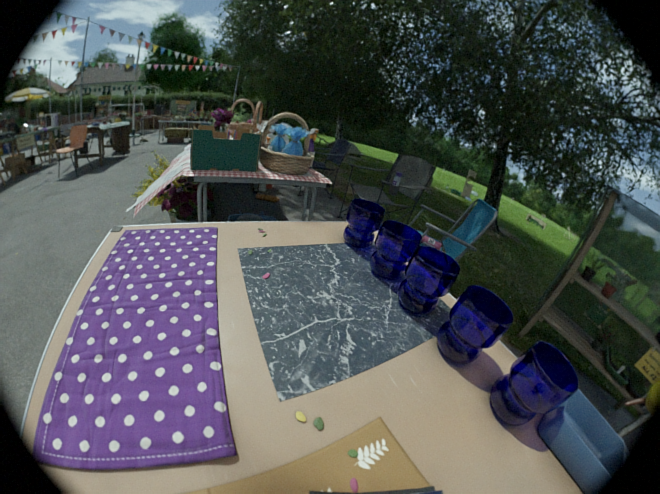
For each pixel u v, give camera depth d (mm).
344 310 325
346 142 2976
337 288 367
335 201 3122
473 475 129
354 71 3897
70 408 88
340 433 169
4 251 606
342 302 339
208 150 775
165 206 1039
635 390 449
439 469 139
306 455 144
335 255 459
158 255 313
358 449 156
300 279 365
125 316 200
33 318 496
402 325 321
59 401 85
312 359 239
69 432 72
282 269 376
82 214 1336
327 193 3176
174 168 930
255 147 864
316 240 498
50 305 608
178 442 118
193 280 292
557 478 98
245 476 115
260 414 169
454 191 8622
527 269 2810
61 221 1148
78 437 74
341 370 234
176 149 4468
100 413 103
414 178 2233
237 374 199
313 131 1139
